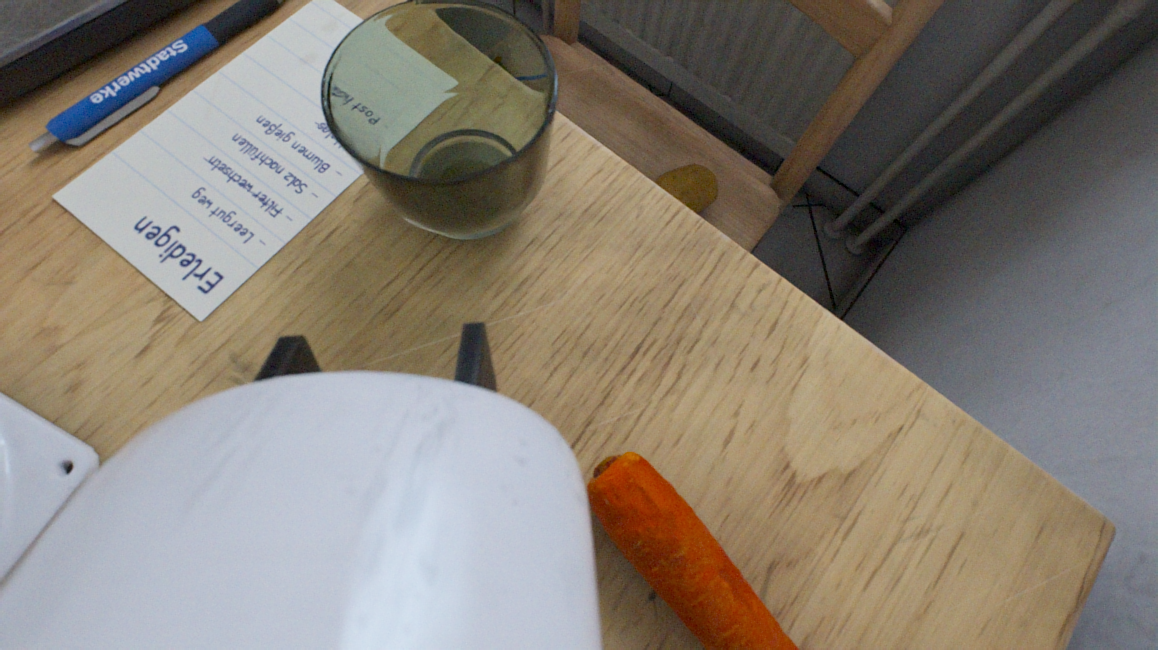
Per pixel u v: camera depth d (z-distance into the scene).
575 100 0.619
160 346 0.197
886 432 0.200
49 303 0.200
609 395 0.199
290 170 0.224
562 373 0.201
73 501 0.063
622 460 0.168
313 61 0.244
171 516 0.054
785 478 0.192
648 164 0.594
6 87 0.220
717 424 0.197
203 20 0.250
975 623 0.179
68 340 0.196
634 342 0.207
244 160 0.225
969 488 0.194
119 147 0.224
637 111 0.618
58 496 0.173
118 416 0.188
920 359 0.520
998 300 0.464
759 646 0.154
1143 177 0.400
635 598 0.176
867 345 0.211
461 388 0.075
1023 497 0.194
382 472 0.059
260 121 0.231
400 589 0.050
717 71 0.931
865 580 0.182
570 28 0.652
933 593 0.181
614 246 0.220
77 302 0.201
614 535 0.164
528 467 0.069
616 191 0.230
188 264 0.208
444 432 0.066
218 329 0.200
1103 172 0.465
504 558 0.057
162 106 0.233
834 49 0.755
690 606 0.158
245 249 0.211
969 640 0.177
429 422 0.066
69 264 0.206
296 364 0.098
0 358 0.192
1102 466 0.247
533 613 0.055
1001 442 0.201
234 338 0.199
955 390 0.416
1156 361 0.263
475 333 0.100
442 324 0.205
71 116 0.218
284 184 0.222
